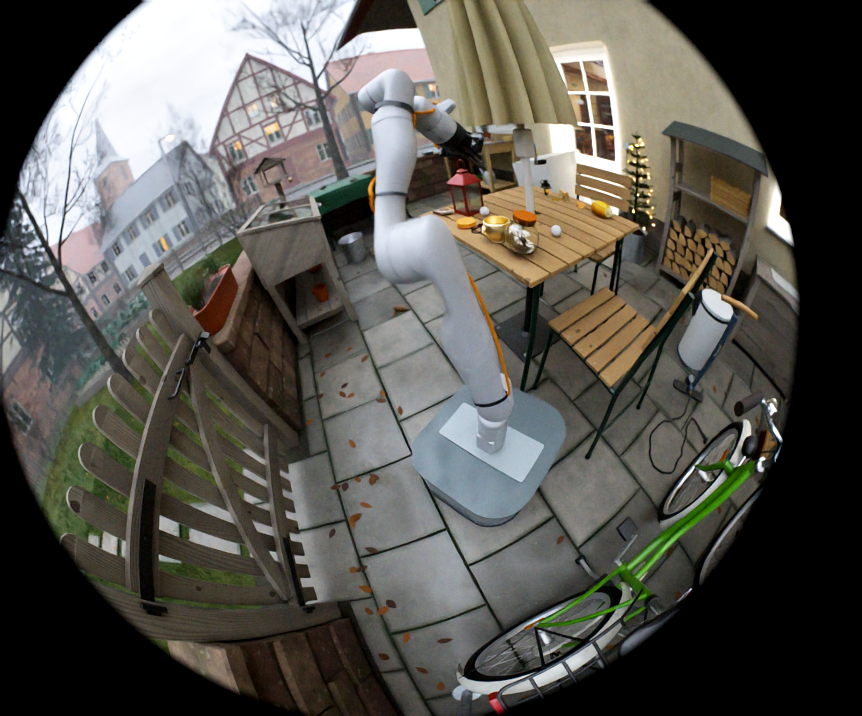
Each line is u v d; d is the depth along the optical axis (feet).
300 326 6.223
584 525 1.978
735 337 2.053
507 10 1.160
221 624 0.571
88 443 0.668
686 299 0.976
